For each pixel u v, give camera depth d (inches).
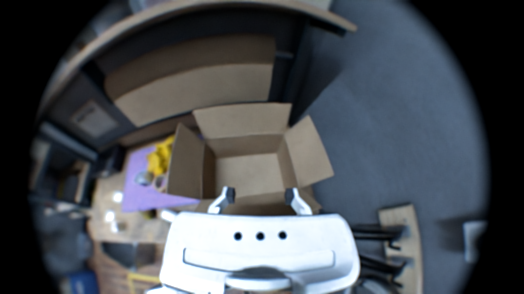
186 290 2.69
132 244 30.90
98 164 17.21
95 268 26.88
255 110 14.48
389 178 8.96
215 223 4.12
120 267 33.78
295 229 3.98
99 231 14.05
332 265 3.02
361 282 8.99
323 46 11.46
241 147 20.91
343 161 16.15
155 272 38.31
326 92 15.54
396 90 5.61
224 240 3.69
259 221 4.23
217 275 2.85
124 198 18.27
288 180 19.57
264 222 4.20
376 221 10.88
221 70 10.28
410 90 4.31
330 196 20.64
